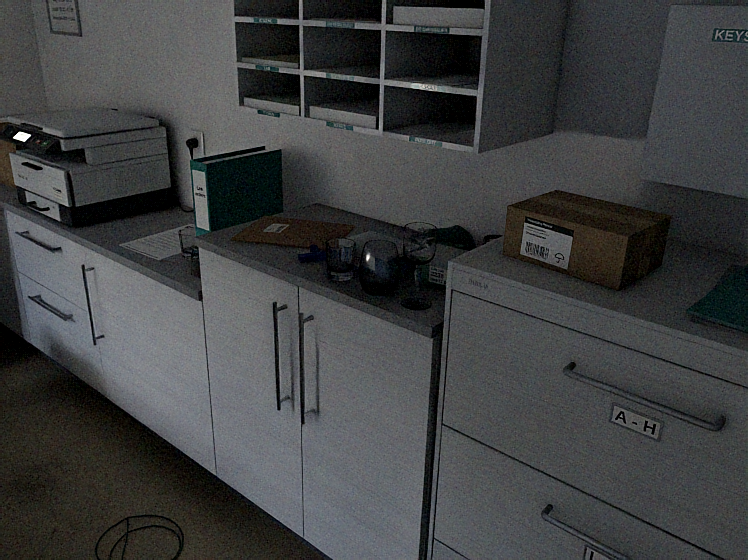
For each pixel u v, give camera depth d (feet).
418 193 5.991
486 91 4.115
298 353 5.320
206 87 7.557
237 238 5.724
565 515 4.065
